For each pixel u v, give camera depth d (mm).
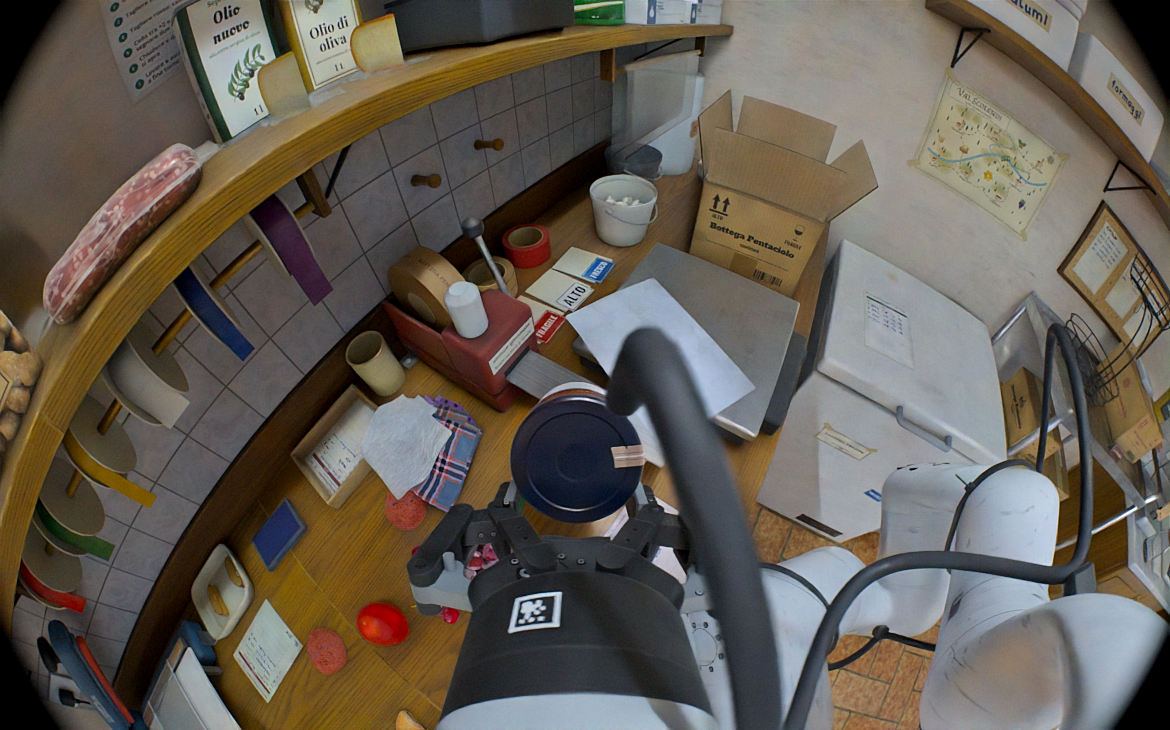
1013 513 111
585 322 572
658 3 432
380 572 423
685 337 552
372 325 584
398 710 311
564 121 770
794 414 846
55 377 61
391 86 210
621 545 143
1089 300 406
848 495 934
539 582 95
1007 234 574
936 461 634
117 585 190
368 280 547
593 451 196
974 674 57
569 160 869
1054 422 386
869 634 216
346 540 445
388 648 362
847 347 680
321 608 381
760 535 1247
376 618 331
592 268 751
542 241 737
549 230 839
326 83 277
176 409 206
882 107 627
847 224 939
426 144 510
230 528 416
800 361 554
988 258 663
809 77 694
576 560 141
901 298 773
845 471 871
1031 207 466
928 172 656
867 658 894
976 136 486
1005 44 216
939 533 198
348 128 199
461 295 411
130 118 123
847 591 92
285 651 330
